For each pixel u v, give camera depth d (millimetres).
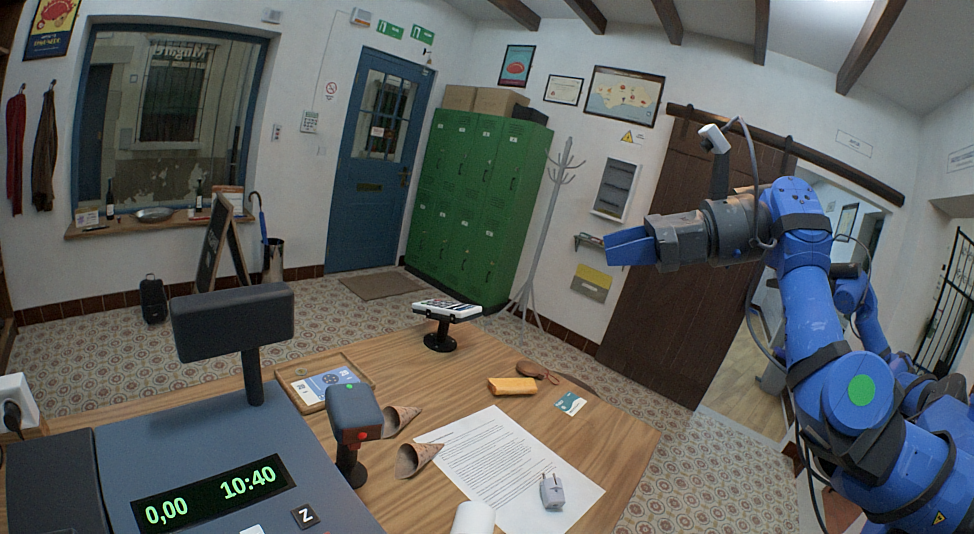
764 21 1334
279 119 2360
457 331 1016
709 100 2214
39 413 223
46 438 138
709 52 2116
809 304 276
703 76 2197
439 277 3645
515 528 462
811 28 1236
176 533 172
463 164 3279
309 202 2892
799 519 1400
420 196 3674
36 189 893
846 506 1421
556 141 3068
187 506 198
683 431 2272
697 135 2271
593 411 796
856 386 184
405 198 3799
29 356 897
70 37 741
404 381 747
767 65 1855
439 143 3429
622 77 2592
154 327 1785
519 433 676
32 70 586
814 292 277
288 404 359
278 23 1935
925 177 1076
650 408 2499
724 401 2778
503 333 3158
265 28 1906
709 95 2204
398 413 598
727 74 2075
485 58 3383
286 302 326
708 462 1961
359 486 466
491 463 585
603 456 653
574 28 2755
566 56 2860
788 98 1819
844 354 226
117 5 928
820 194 4105
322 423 566
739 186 2144
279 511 247
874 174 1480
